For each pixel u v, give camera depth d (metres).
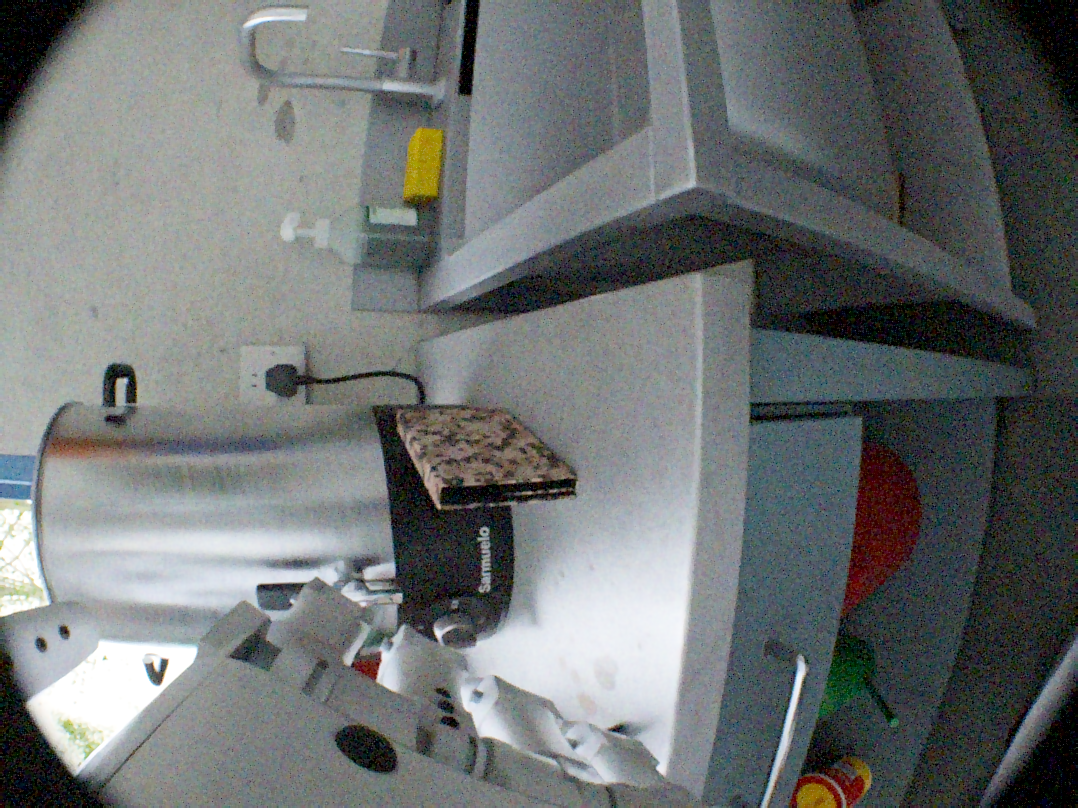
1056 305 0.557
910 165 0.652
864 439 0.770
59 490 0.275
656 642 0.260
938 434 0.643
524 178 0.664
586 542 0.326
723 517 0.248
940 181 0.607
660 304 0.262
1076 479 0.520
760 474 0.286
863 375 0.332
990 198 0.531
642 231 0.443
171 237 0.580
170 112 0.557
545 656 0.377
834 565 0.325
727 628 0.254
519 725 0.079
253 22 0.420
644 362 0.275
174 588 0.308
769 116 0.288
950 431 0.624
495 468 0.326
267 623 0.057
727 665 0.284
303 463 0.379
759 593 0.291
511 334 0.430
